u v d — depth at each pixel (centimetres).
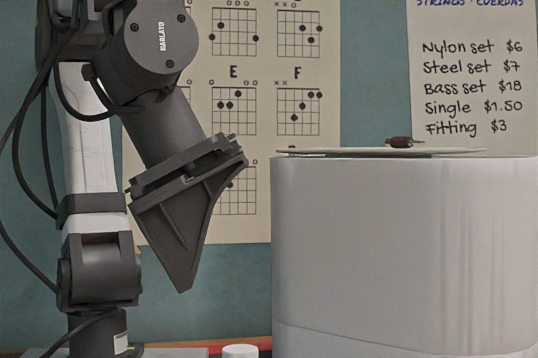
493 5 117.4
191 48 59.4
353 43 113.1
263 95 110.6
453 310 69.8
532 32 118.9
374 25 113.7
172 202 64.8
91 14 64.6
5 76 103.3
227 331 111.1
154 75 58.7
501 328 69.7
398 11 114.3
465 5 116.4
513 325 70.1
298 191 81.3
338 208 77.7
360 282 76.1
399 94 114.9
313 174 79.7
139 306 108.3
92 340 82.6
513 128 118.9
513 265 69.8
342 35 112.7
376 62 114.0
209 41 108.7
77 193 82.4
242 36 109.6
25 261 83.5
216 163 66.3
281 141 111.4
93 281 80.2
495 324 69.5
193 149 63.9
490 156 81.3
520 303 70.4
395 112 114.9
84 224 81.8
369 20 113.5
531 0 118.7
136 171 107.4
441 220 69.8
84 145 84.5
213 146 64.0
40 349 96.0
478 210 68.9
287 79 111.2
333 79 112.6
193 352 94.5
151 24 58.5
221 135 64.7
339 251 77.8
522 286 70.5
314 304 80.4
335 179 77.8
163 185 66.8
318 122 112.4
